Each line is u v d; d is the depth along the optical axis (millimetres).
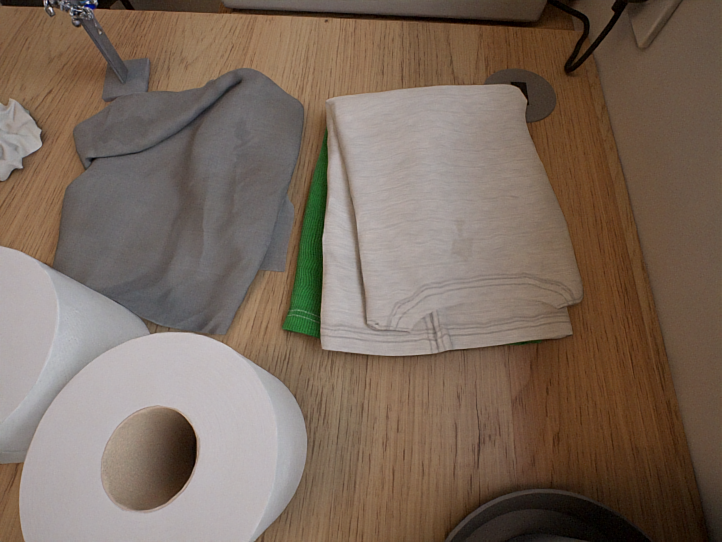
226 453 167
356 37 423
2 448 185
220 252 302
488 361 281
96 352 217
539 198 300
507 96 331
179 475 225
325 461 255
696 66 276
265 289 304
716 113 257
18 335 188
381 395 272
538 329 270
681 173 284
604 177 346
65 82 398
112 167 336
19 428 183
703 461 248
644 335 288
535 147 360
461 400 270
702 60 271
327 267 275
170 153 352
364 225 287
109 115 360
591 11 427
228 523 156
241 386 178
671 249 289
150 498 180
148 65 401
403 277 277
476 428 263
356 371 278
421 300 274
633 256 315
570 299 276
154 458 207
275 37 424
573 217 330
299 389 273
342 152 321
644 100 330
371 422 264
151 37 425
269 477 163
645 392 271
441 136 316
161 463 213
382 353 267
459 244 289
